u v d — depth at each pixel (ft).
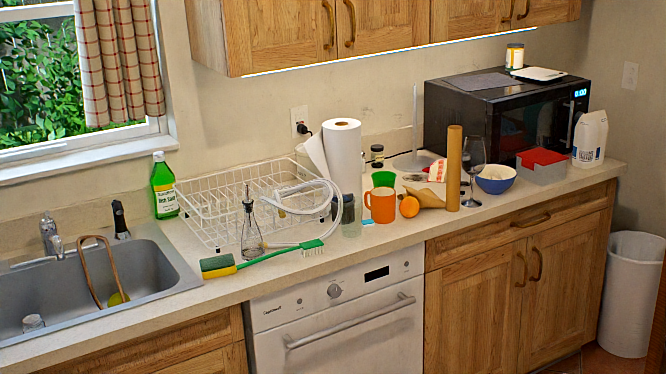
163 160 6.862
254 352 6.128
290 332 6.248
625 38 9.124
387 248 6.458
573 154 8.000
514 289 7.891
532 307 8.191
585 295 8.745
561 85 7.900
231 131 7.444
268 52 6.181
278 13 6.110
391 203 6.712
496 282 7.683
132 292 6.785
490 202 7.170
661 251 9.154
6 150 6.660
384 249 6.442
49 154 6.842
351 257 6.259
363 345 6.801
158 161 6.838
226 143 7.460
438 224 6.733
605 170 7.868
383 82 8.294
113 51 6.627
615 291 8.973
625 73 9.233
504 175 7.525
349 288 6.442
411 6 6.836
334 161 6.931
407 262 6.718
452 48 8.683
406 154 8.641
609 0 9.204
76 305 6.537
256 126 7.584
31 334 5.211
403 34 6.894
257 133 7.619
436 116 8.295
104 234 6.794
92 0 6.375
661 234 9.352
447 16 7.110
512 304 7.965
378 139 8.458
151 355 5.661
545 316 8.400
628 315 8.982
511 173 7.440
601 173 7.828
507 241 7.543
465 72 8.930
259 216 7.080
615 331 9.194
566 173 7.832
